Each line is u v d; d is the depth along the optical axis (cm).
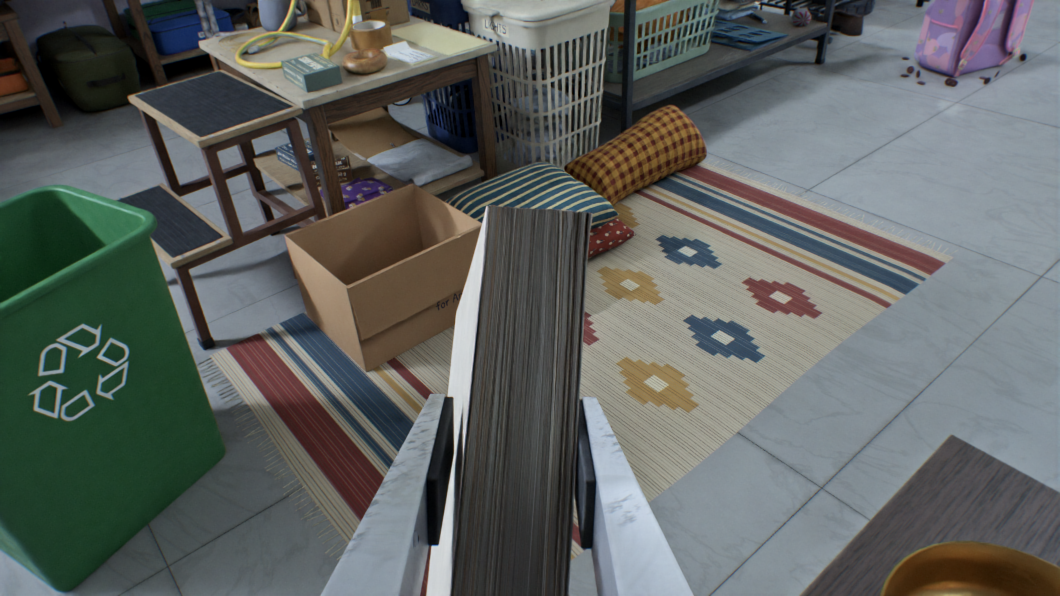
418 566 11.8
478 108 186.2
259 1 191.2
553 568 13.5
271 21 192.2
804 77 276.2
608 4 192.7
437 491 12.8
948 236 181.1
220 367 154.9
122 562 116.7
